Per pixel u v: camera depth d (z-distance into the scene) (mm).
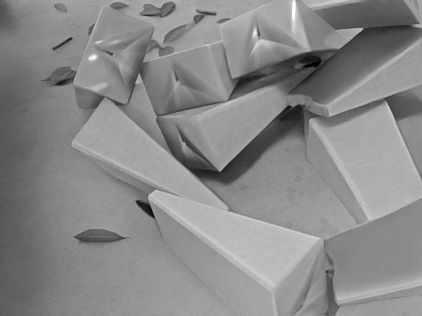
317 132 497
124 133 475
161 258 469
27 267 474
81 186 545
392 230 413
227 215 407
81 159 576
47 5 880
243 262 365
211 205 440
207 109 487
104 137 478
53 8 867
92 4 858
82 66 489
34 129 624
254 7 791
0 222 518
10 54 768
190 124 485
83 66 489
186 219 415
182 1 828
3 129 632
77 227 505
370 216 449
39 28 818
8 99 679
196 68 497
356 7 508
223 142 488
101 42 497
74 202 529
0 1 926
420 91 607
